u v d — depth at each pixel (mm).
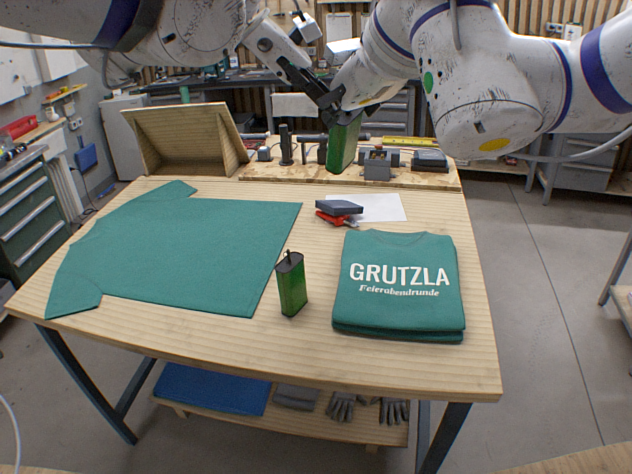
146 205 1251
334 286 881
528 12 2476
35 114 2419
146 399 1549
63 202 2629
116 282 915
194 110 1255
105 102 3016
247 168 1413
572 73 283
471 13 284
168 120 1318
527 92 274
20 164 1753
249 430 1433
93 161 3140
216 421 1468
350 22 2843
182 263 972
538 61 280
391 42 388
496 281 2085
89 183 3162
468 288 845
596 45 253
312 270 933
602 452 460
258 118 3235
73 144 2896
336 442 1377
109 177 3437
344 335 757
